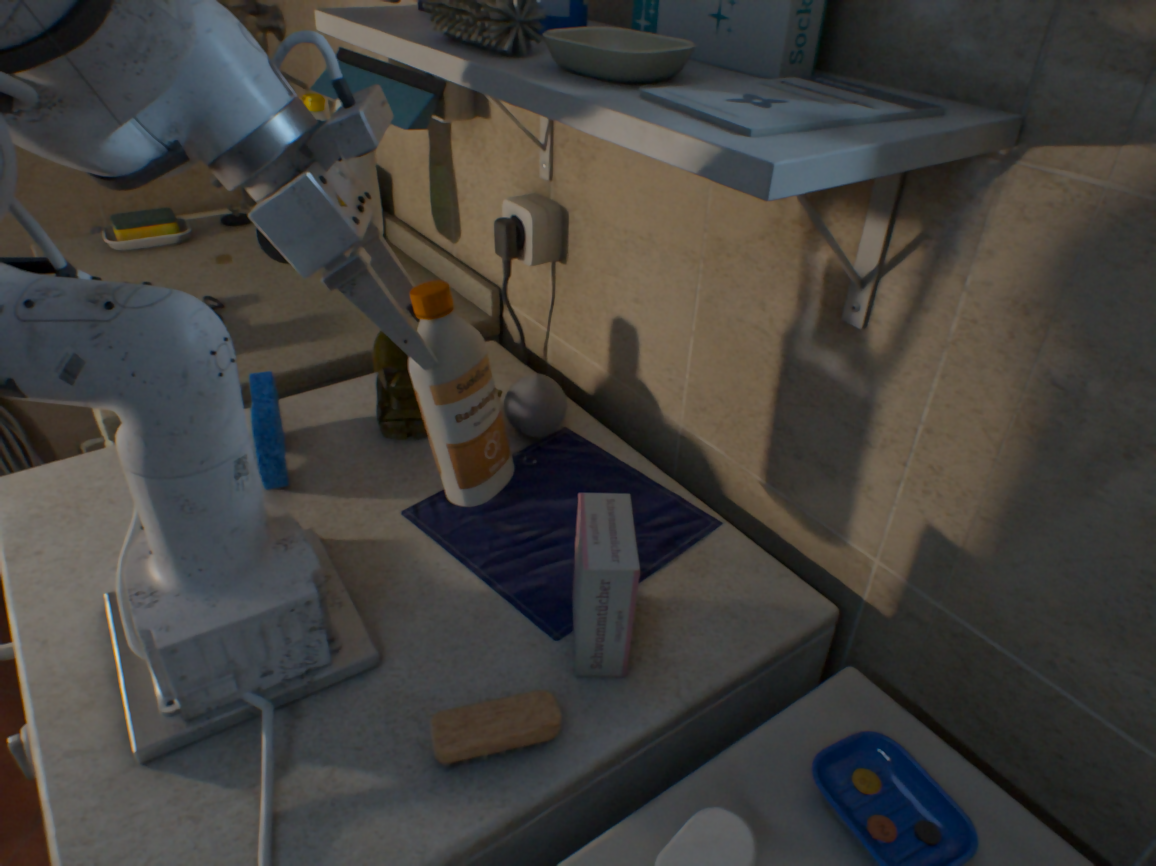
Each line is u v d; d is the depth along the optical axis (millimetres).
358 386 974
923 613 665
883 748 561
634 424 932
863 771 552
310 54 1419
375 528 760
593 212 874
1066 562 550
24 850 1331
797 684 720
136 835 509
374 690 607
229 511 543
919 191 557
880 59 551
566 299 971
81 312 469
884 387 630
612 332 912
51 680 604
